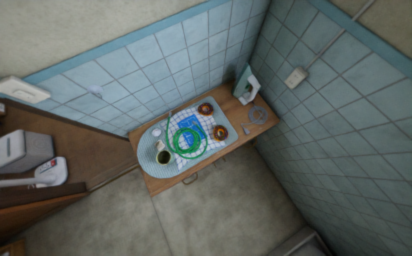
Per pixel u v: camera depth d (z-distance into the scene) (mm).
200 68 693
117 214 1378
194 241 1277
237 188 1407
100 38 373
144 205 1394
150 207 1386
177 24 446
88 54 385
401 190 473
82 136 1672
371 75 399
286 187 1314
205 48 596
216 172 1467
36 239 1339
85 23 332
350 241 854
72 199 1301
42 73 369
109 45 393
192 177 1461
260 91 928
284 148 1012
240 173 1453
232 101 897
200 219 1332
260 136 1276
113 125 734
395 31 325
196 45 557
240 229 1291
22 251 1296
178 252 1255
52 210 1281
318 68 521
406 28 310
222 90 928
